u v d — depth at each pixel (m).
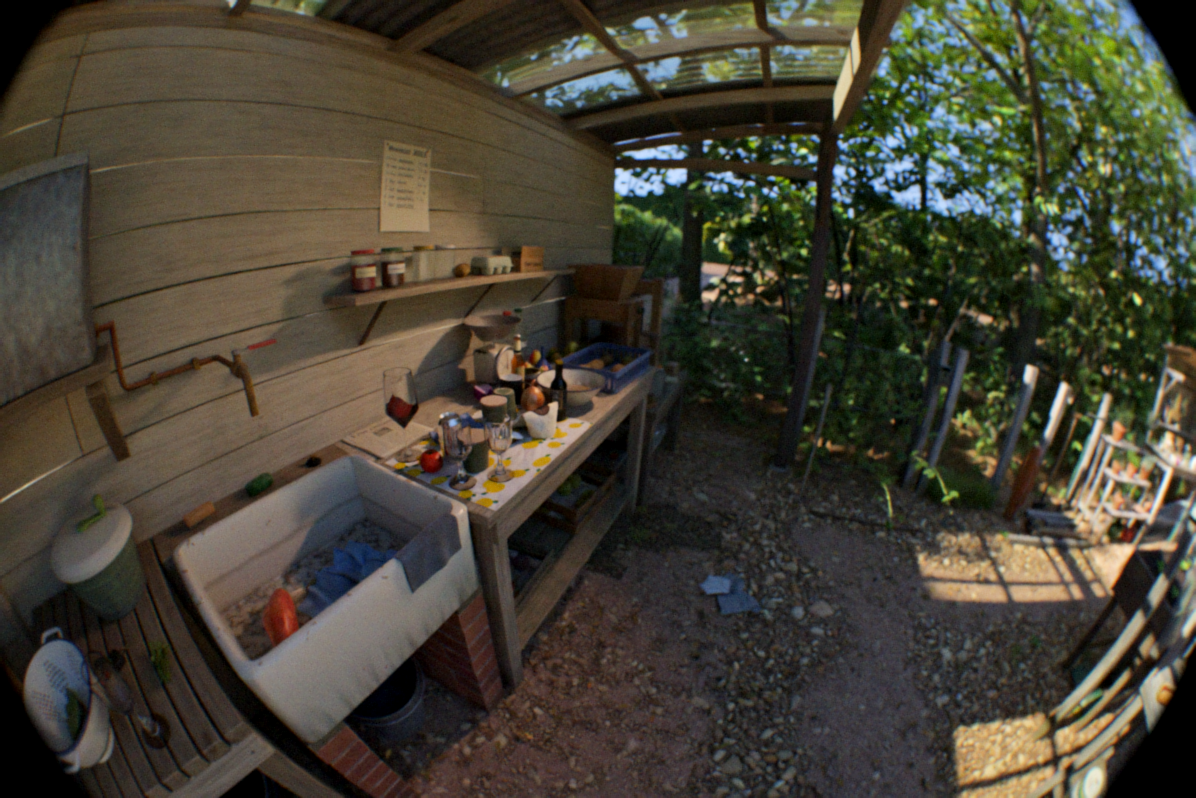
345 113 0.851
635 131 2.425
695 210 2.724
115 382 0.436
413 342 1.341
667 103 1.792
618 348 1.978
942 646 1.102
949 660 1.026
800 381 2.494
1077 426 1.950
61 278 0.193
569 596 1.625
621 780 0.841
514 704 1.106
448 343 1.512
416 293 1.091
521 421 1.208
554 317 2.257
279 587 0.723
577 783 0.829
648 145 2.475
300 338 0.924
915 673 1.025
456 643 0.917
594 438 1.376
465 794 0.744
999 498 2.067
